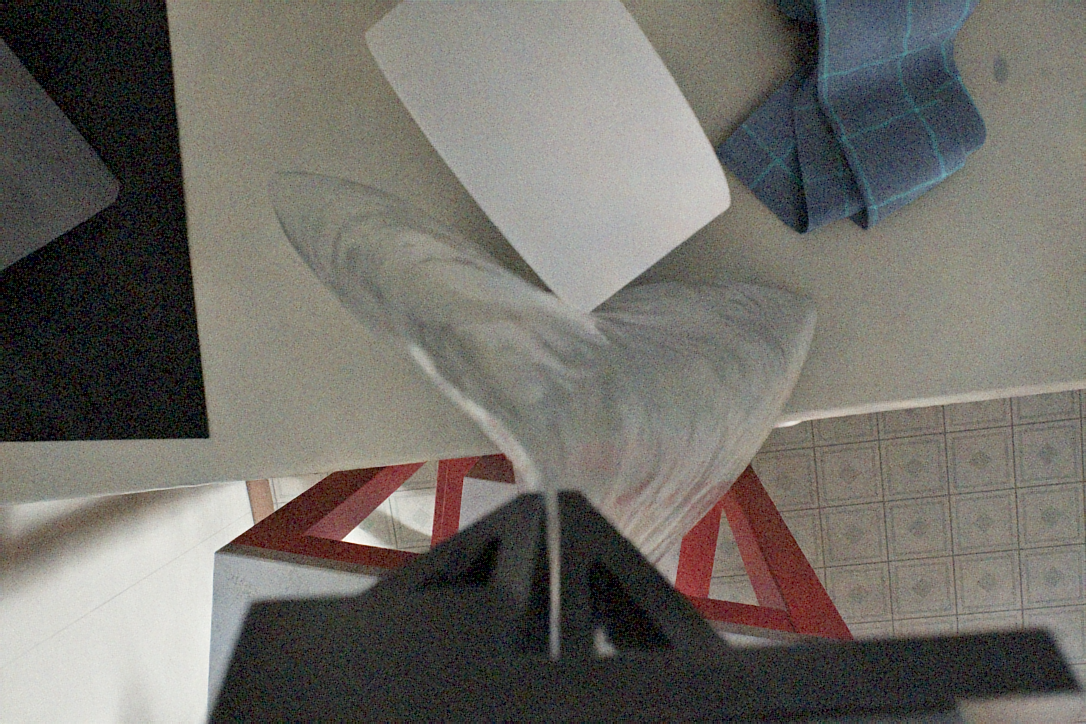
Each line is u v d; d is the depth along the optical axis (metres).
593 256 0.252
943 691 0.069
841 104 0.330
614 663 0.074
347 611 0.081
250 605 0.083
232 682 0.076
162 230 0.377
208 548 1.056
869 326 0.351
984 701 0.068
